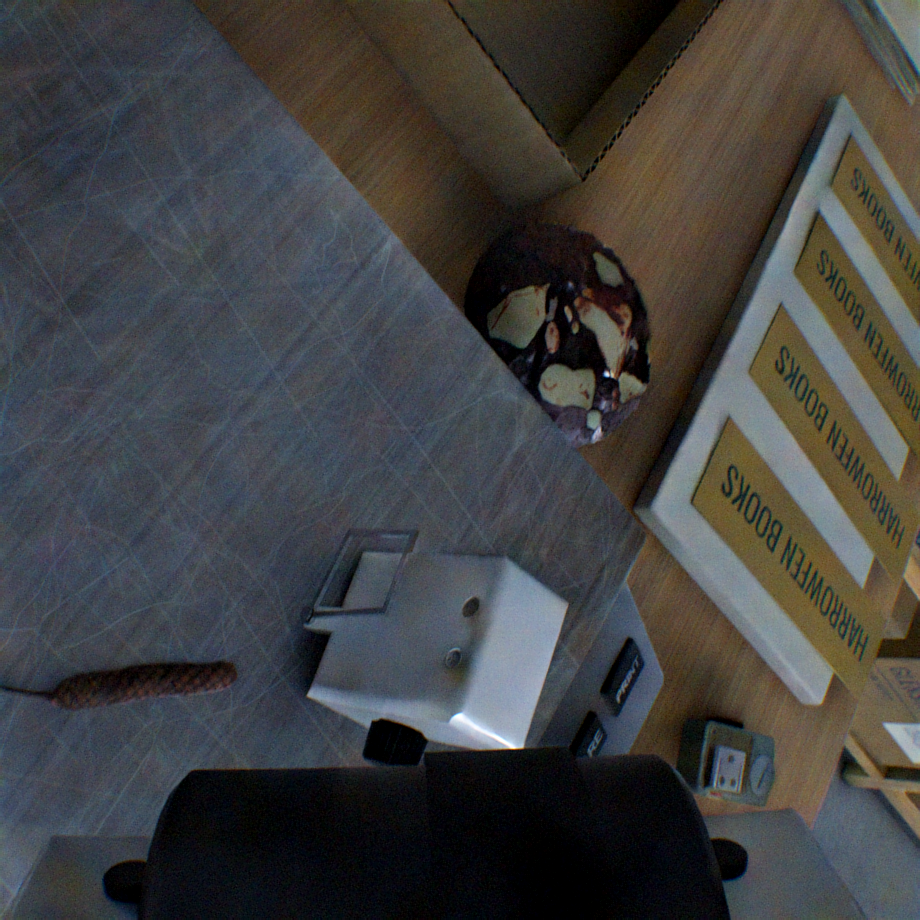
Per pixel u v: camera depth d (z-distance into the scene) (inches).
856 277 21.25
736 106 20.19
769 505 18.41
